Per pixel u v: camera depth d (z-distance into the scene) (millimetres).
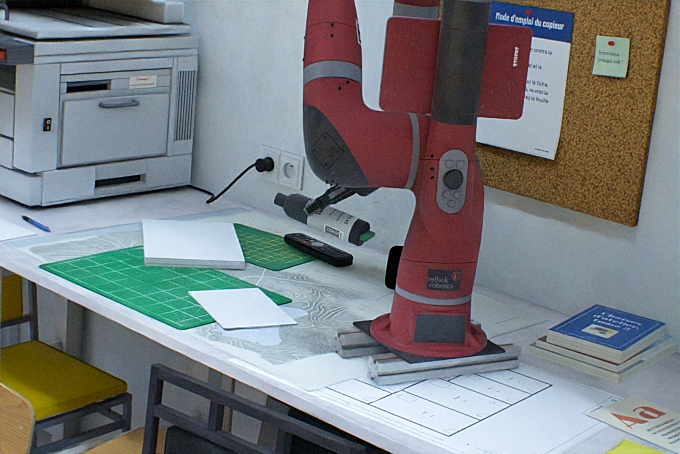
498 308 2622
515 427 2042
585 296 2603
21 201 2999
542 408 2129
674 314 2468
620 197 2491
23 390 3192
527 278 2697
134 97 3122
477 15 2099
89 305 2452
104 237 2849
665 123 2427
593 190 2531
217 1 3238
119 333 3711
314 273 2737
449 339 2212
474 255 2219
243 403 1989
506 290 2739
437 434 1989
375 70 2908
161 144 3224
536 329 2517
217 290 2550
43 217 2960
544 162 2602
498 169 2684
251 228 3025
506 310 2614
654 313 2498
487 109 2203
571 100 2538
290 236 2909
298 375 2171
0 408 2401
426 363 2194
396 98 2174
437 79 2149
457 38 2109
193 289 2551
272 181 3173
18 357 3393
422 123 2224
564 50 2532
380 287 2686
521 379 2249
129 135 3140
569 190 2570
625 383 2275
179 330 2328
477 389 2185
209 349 2251
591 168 2528
